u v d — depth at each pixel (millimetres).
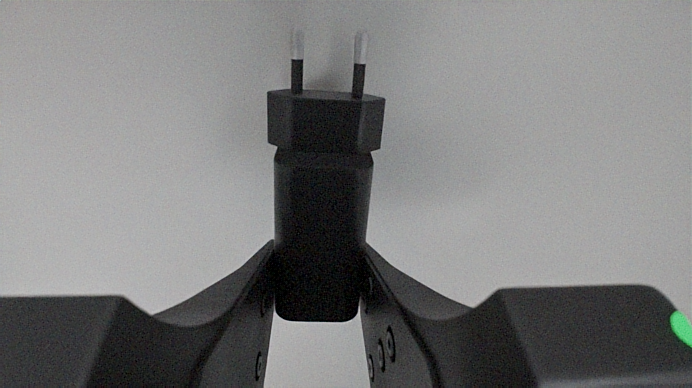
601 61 184
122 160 193
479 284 238
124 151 191
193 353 60
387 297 94
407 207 213
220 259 221
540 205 216
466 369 51
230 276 105
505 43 179
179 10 166
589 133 200
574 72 186
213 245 217
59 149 189
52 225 207
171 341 51
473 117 193
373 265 117
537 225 222
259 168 199
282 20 170
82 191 199
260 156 196
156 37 170
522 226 222
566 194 214
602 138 201
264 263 119
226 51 174
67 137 187
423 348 69
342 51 177
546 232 224
